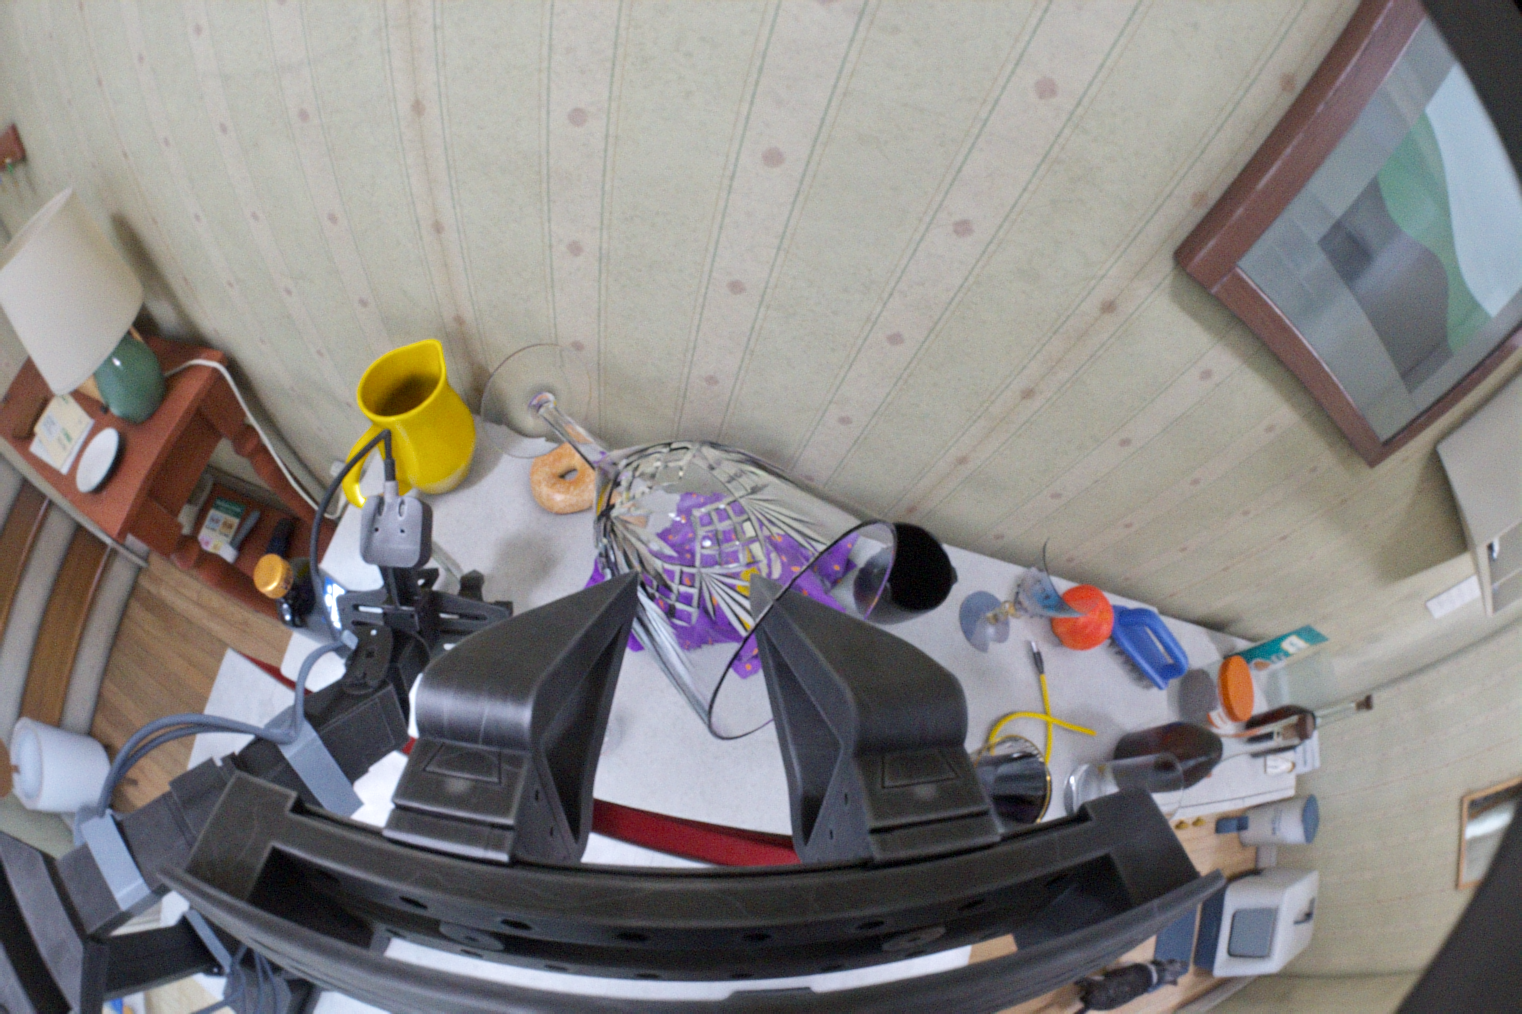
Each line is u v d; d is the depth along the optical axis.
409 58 0.205
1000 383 0.392
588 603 0.107
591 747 0.098
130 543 0.829
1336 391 0.237
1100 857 0.053
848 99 0.227
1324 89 0.087
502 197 0.312
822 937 0.052
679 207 0.311
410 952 0.338
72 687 0.551
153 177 0.227
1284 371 0.272
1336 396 0.240
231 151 0.236
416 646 0.311
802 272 0.343
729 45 0.208
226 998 0.119
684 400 0.491
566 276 0.376
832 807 0.076
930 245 0.301
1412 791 0.607
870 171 0.265
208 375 0.467
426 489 0.457
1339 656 0.761
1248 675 0.545
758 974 0.061
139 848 0.090
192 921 0.152
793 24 0.193
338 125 0.242
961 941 0.065
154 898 0.083
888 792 0.064
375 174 0.287
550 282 0.383
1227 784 0.558
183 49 0.124
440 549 0.465
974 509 0.559
